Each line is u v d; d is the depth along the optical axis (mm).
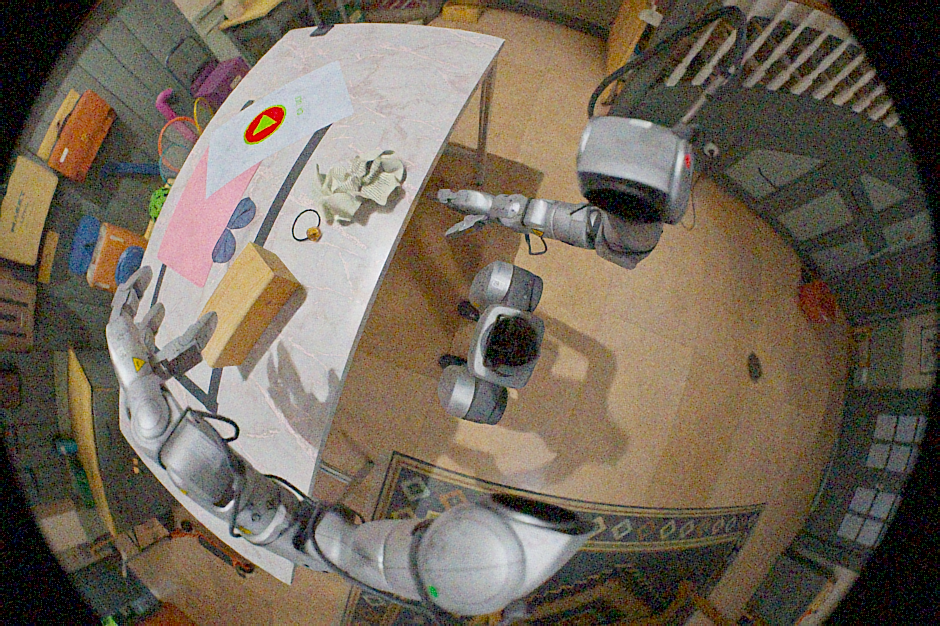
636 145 140
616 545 1110
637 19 784
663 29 628
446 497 1159
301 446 438
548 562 107
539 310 1255
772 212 1179
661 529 1112
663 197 137
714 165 1209
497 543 118
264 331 460
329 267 472
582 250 1285
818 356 1207
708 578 1020
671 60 1023
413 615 1057
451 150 1110
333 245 476
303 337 459
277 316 463
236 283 379
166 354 174
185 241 480
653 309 1255
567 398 1213
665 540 1100
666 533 1106
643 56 805
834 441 1087
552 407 1209
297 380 451
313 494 1157
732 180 1225
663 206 149
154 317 219
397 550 148
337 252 475
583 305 1257
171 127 768
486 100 766
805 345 1221
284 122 510
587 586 1077
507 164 1333
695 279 1272
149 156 723
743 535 1056
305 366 454
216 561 1056
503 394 546
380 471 1177
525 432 1198
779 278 1278
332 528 198
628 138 144
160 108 623
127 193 672
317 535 187
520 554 112
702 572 1036
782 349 1223
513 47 1449
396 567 139
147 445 110
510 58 1433
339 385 457
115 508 426
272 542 149
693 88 834
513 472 1177
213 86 731
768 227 1320
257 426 440
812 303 1099
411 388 1220
